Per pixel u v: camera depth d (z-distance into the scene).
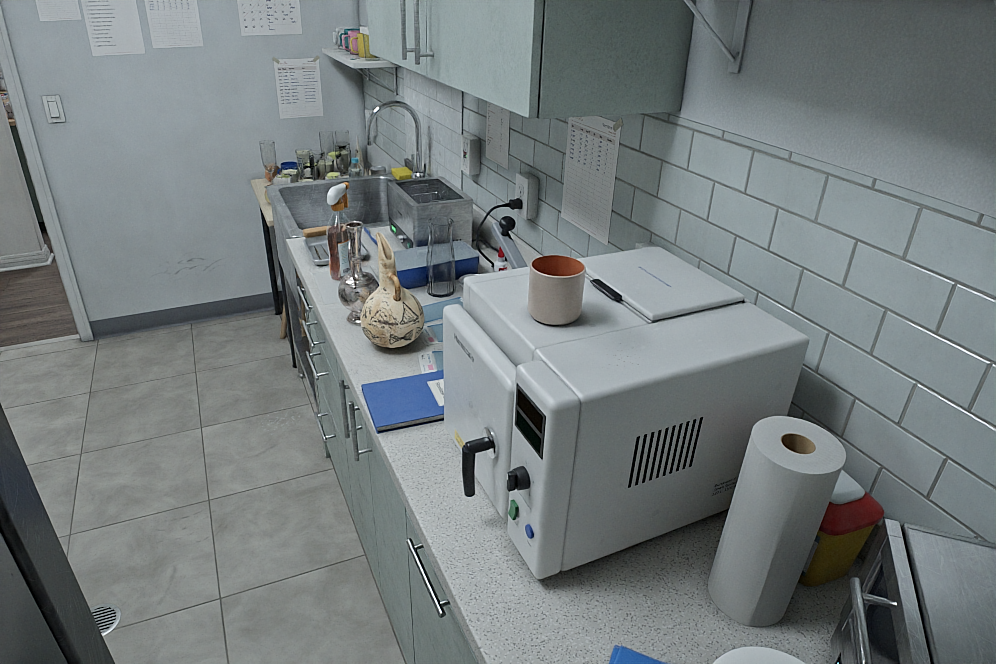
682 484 0.951
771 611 0.856
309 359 2.054
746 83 1.042
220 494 2.318
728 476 0.996
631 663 0.813
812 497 0.756
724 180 1.129
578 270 0.946
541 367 0.834
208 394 2.859
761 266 1.087
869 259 0.899
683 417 0.877
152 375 2.976
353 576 2.023
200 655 1.760
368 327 1.431
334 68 3.161
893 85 0.818
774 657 0.530
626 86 1.124
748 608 0.857
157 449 2.520
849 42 0.863
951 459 0.837
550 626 0.867
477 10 1.175
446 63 1.356
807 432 0.805
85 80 2.739
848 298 0.942
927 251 0.819
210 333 3.334
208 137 3.059
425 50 1.455
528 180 1.732
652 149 1.293
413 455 1.171
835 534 0.862
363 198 2.736
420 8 1.437
